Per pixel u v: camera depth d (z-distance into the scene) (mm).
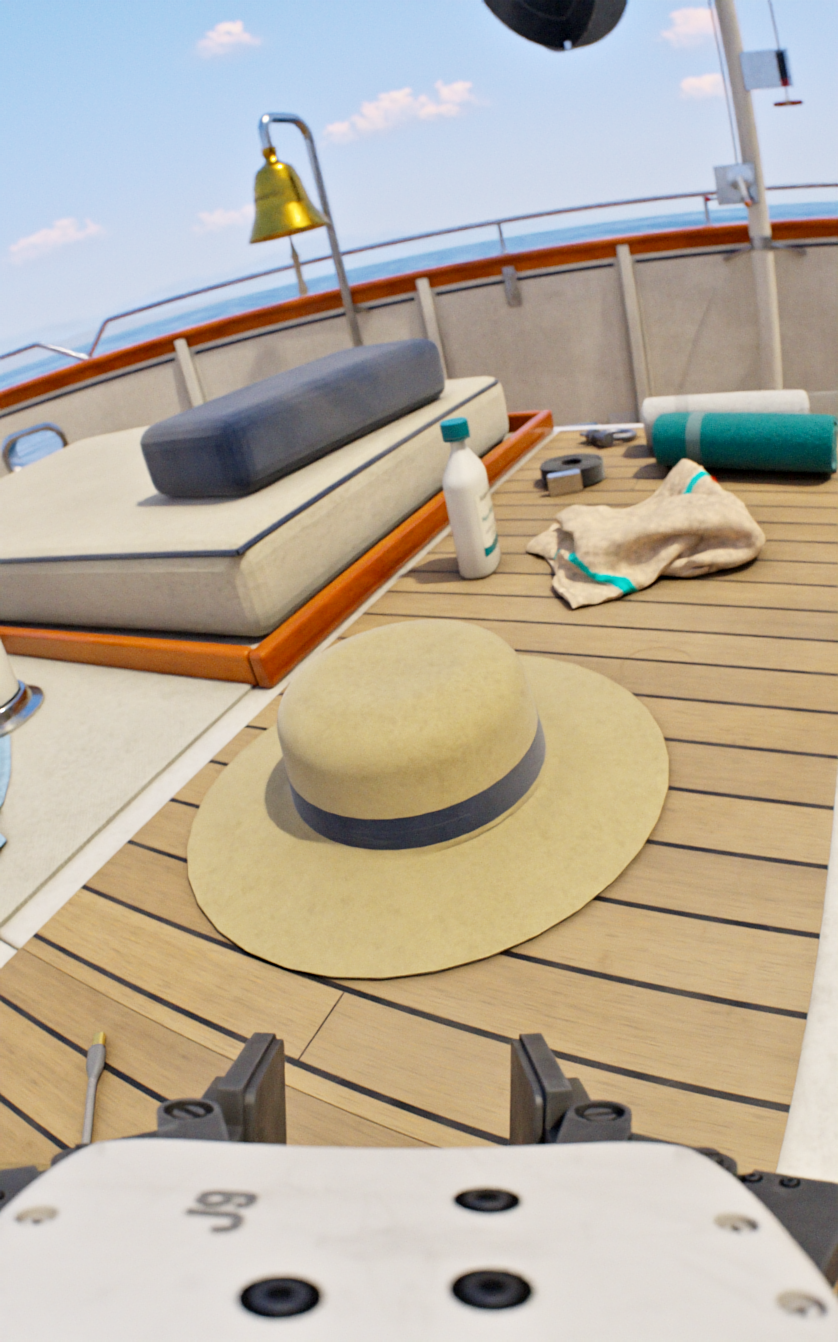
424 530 961
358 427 1004
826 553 727
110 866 544
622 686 607
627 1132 117
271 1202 79
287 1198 81
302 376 996
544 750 516
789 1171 271
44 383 2997
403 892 449
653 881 430
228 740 673
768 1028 330
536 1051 156
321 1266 65
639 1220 74
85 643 854
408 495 1027
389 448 983
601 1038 350
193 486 915
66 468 1459
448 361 3069
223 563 769
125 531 890
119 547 854
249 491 888
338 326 3001
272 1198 81
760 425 899
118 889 520
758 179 2378
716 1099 307
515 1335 53
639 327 2899
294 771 488
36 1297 55
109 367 3007
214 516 850
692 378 3007
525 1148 101
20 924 511
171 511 918
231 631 822
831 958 358
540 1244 69
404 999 397
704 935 388
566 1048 350
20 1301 54
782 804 456
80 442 1768
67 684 839
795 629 622
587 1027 358
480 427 1206
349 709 468
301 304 2935
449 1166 93
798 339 2831
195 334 2978
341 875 470
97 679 832
